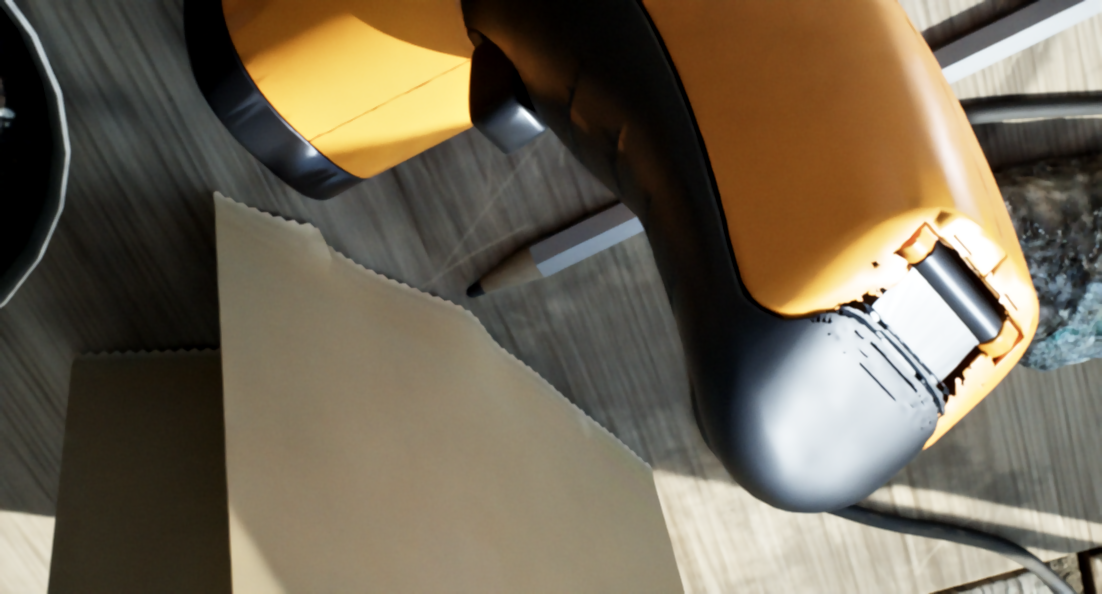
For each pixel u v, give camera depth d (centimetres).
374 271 42.5
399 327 41.6
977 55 39.7
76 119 39.2
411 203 41.4
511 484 41.0
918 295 23.6
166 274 41.9
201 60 33.7
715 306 23.7
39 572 47.3
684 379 45.5
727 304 23.5
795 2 26.0
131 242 41.3
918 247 23.2
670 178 25.5
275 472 36.0
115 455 41.1
